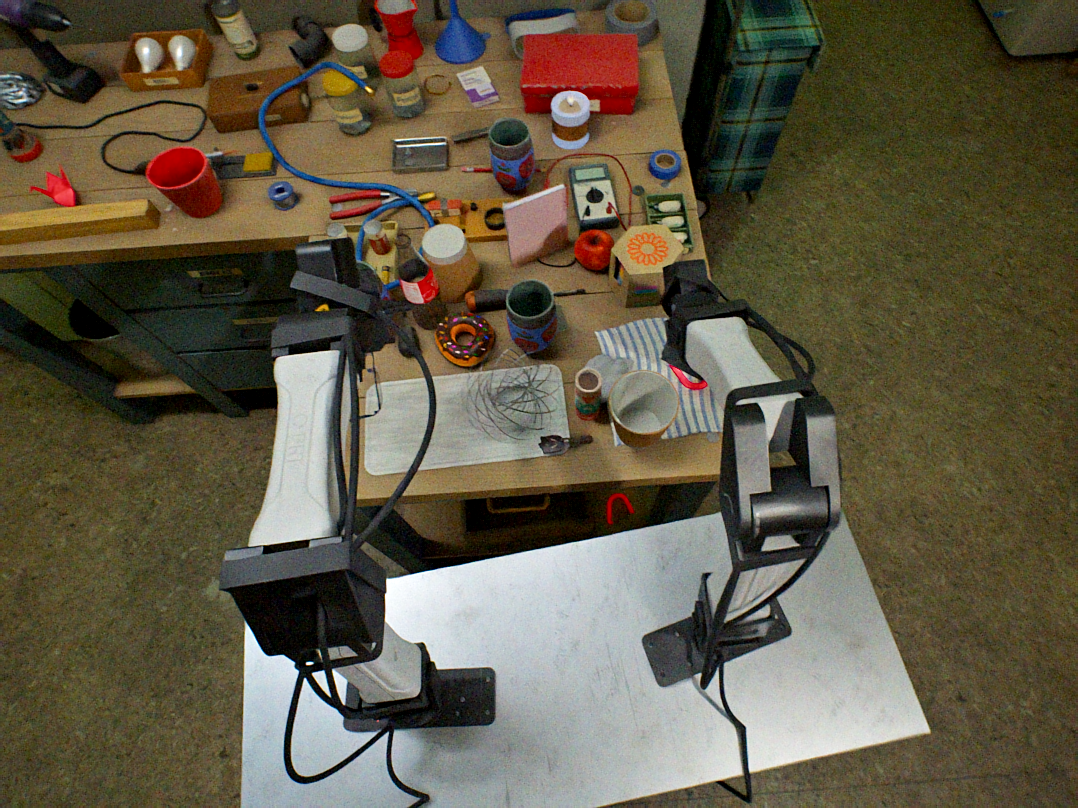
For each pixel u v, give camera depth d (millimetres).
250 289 1404
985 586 1734
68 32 1443
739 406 549
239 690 1664
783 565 620
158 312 1461
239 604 481
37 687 1679
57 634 1736
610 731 821
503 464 995
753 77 1774
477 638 873
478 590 901
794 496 545
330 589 481
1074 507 1822
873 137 2466
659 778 797
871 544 1790
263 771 810
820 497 544
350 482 490
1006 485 1855
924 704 1613
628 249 1045
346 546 466
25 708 1658
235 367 1717
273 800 796
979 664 1650
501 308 1122
